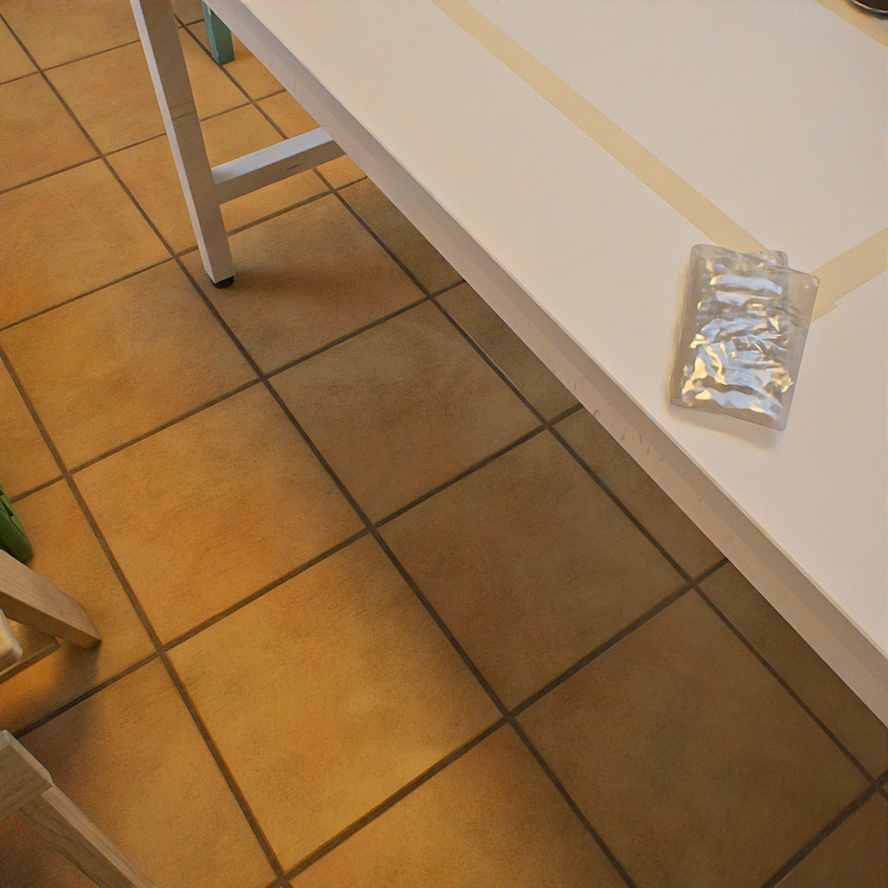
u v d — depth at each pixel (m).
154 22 1.116
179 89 1.205
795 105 0.717
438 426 1.387
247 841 1.035
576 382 0.608
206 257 1.468
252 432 1.365
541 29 0.765
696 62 0.746
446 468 1.343
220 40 1.863
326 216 1.651
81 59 1.901
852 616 0.462
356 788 1.074
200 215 1.386
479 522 1.292
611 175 0.658
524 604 1.222
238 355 1.451
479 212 0.628
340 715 1.123
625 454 1.373
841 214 0.644
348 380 1.432
